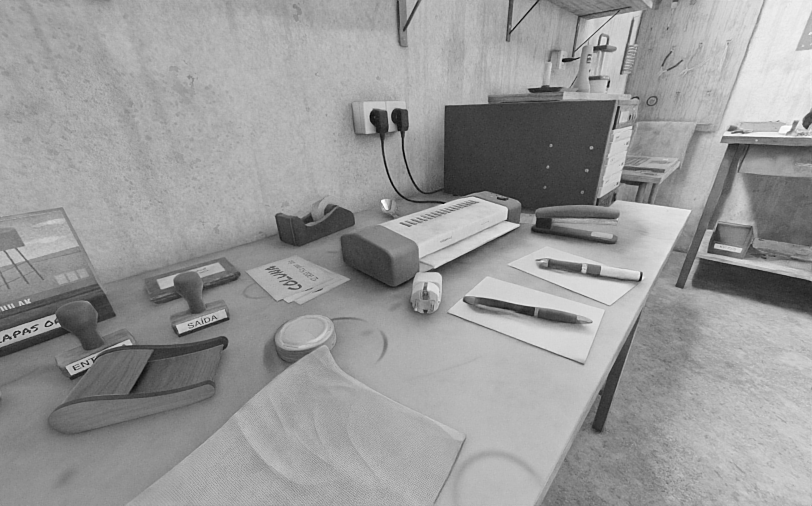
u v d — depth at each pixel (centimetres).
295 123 63.7
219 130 54.7
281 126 62.0
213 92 52.7
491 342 34.1
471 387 28.7
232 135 56.4
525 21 111.7
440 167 100.0
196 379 29.1
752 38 175.8
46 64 39.6
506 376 29.8
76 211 45.0
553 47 131.2
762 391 118.3
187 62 49.2
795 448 98.7
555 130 66.8
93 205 46.1
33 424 26.3
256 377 30.4
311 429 25.0
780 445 99.7
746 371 127.2
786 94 174.3
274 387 26.2
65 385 30.1
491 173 80.0
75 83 41.7
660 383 122.8
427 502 20.2
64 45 40.2
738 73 183.3
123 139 46.5
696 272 202.0
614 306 39.7
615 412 111.8
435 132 94.0
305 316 36.1
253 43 54.8
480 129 78.1
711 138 199.5
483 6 94.0
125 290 46.3
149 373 30.0
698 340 144.4
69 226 40.0
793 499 86.2
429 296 38.2
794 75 170.4
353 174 77.1
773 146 142.6
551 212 60.6
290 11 57.6
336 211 64.7
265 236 65.6
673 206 223.5
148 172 49.5
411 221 51.4
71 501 21.0
